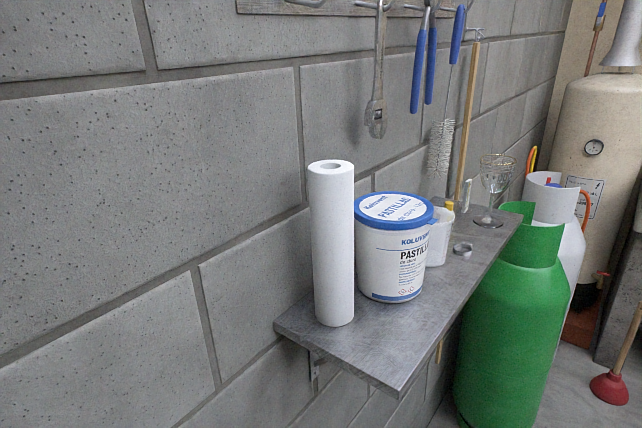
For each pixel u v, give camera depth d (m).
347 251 0.533
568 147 1.754
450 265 0.723
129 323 0.407
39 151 0.309
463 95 1.028
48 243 0.329
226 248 0.495
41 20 0.291
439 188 1.054
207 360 0.510
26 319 0.330
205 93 0.413
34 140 0.305
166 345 0.452
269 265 0.564
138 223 0.388
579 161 1.727
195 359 0.492
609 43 1.865
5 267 0.309
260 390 0.620
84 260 0.356
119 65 0.340
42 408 0.359
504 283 1.216
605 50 1.882
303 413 0.752
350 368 0.518
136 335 0.417
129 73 0.352
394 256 0.581
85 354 0.378
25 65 0.289
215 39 0.407
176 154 0.403
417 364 0.511
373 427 1.085
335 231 0.511
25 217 0.312
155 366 0.446
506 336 1.252
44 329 0.343
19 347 0.335
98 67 0.327
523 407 1.365
